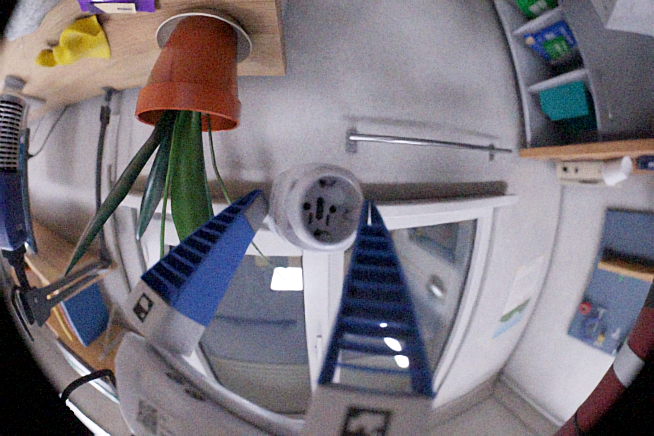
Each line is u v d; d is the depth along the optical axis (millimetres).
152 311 51
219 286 88
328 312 434
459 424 394
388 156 461
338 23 441
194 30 161
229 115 201
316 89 431
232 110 206
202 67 168
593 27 169
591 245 422
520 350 600
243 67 334
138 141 343
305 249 108
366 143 451
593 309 267
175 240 365
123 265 317
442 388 529
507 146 549
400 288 67
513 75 575
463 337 549
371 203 113
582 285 402
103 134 275
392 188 462
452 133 498
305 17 426
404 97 471
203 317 72
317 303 429
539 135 538
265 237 410
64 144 252
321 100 433
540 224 611
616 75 148
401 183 466
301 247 108
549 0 362
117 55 176
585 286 381
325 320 432
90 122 293
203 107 168
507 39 583
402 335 58
